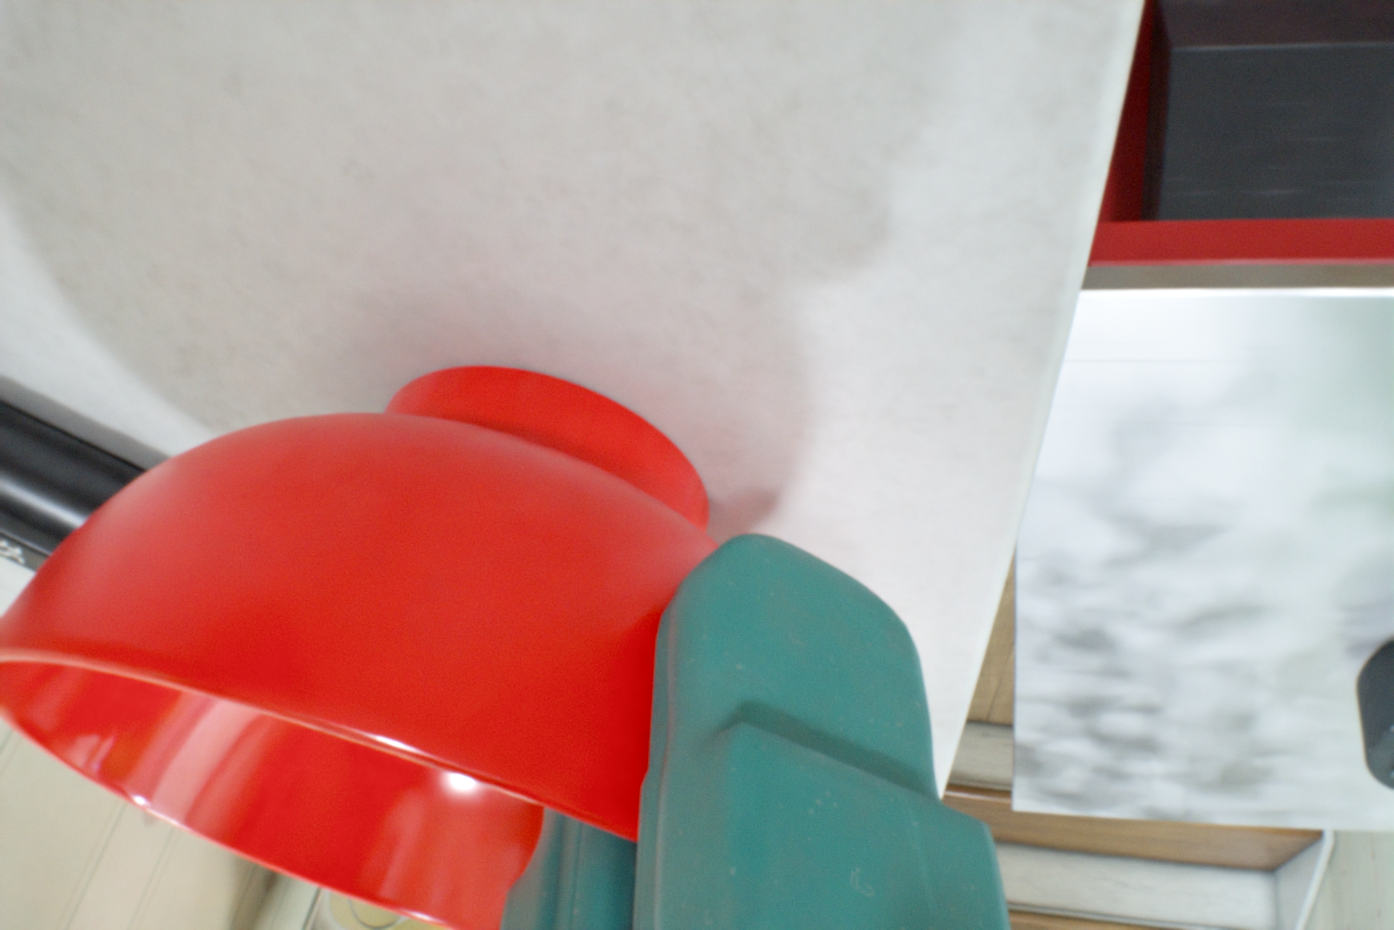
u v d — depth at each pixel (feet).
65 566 0.310
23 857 1.217
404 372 0.489
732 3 0.297
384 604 0.281
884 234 0.359
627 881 0.279
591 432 0.455
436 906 0.574
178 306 0.484
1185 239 1.100
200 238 0.437
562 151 0.358
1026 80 0.297
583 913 0.269
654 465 0.472
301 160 0.386
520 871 0.585
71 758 0.445
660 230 0.380
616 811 0.274
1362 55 1.688
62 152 0.407
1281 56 1.735
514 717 0.273
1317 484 1.238
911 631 0.596
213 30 0.339
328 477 0.317
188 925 1.573
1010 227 0.344
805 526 0.527
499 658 0.281
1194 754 1.982
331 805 0.572
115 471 0.612
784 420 0.458
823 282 0.385
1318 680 1.642
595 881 0.275
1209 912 6.613
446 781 0.599
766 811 0.228
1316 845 6.089
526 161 0.365
